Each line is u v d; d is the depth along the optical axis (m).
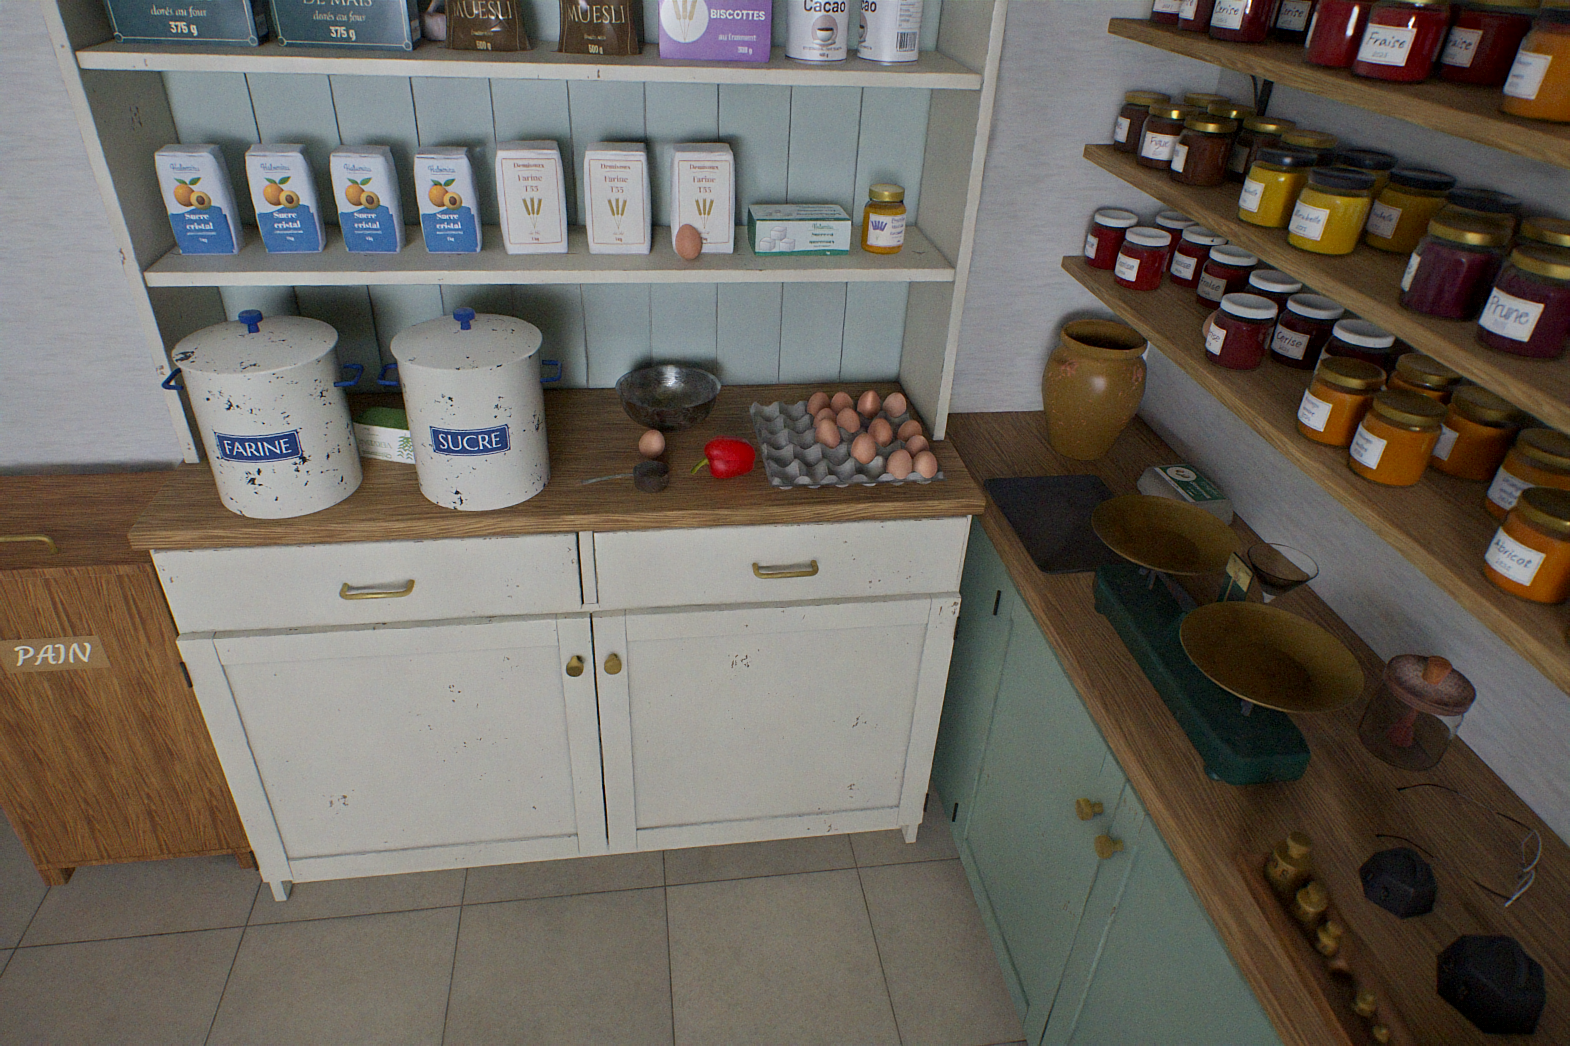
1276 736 1.228
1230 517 1.708
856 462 1.681
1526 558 0.991
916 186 1.825
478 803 1.866
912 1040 1.767
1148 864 1.242
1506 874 1.141
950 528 1.673
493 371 1.439
